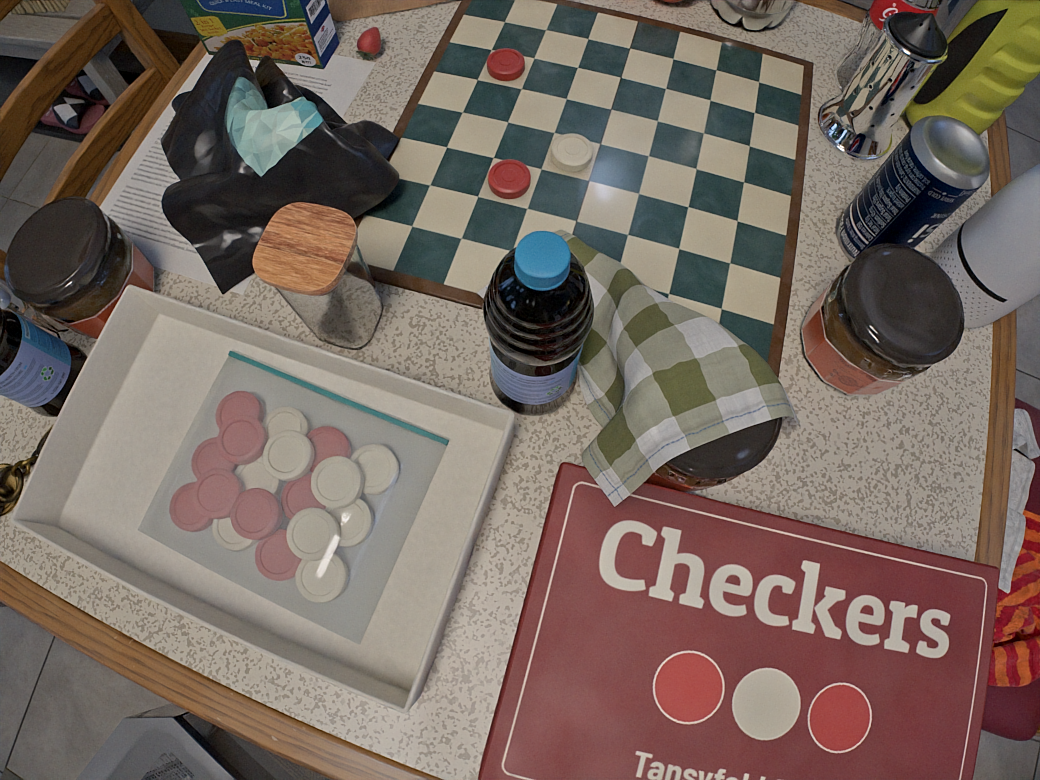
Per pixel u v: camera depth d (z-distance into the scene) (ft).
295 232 1.079
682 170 1.498
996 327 1.371
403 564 1.210
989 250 1.121
